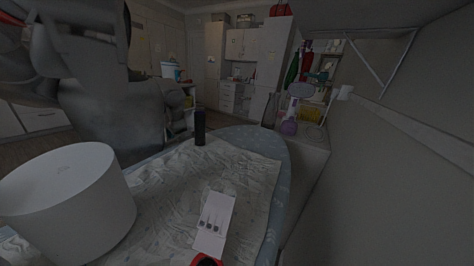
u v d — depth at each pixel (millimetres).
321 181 624
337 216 366
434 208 153
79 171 163
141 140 393
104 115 319
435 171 165
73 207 143
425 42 260
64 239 151
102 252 185
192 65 4368
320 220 475
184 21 3971
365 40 711
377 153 289
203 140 467
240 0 2999
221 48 3137
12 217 124
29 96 257
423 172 179
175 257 197
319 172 668
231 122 3234
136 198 276
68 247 157
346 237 295
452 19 217
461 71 175
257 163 416
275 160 436
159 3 3296
